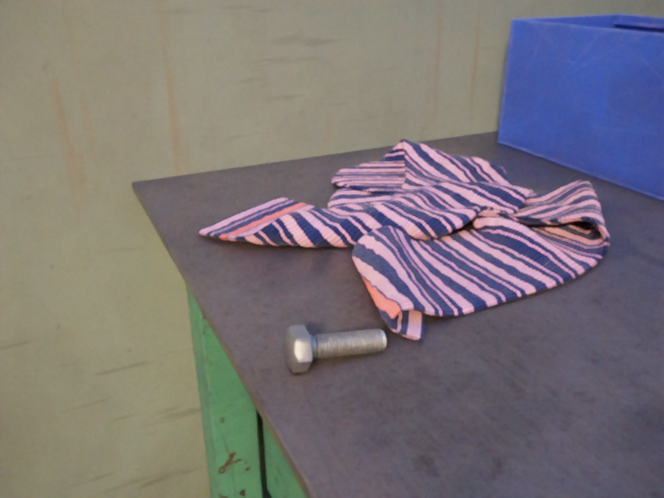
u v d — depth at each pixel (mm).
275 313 329
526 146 607
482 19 631
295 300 342
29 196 501
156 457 661
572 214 402
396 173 540
